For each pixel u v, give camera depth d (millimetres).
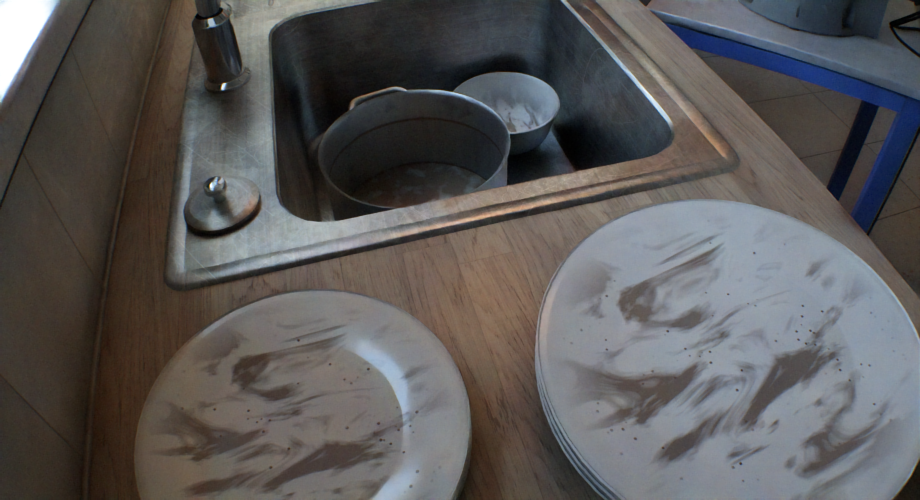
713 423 347
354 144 749
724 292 414
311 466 336
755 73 2357
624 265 427
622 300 410
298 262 468
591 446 328
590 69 734
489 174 782
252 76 658
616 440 335
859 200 955
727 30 876
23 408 293
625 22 733
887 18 936
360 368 381
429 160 820
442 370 370
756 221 447
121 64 586
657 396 361
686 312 404
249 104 619
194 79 658
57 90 420
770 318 398
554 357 370
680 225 448
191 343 381
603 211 505
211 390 366
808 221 494
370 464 337
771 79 2329
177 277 456
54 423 324
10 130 287
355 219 499
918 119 802
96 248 454
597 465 320
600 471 317
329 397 367
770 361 374
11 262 317
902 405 335
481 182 795
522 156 840
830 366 369
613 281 418
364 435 350
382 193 784
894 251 1683
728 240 442
